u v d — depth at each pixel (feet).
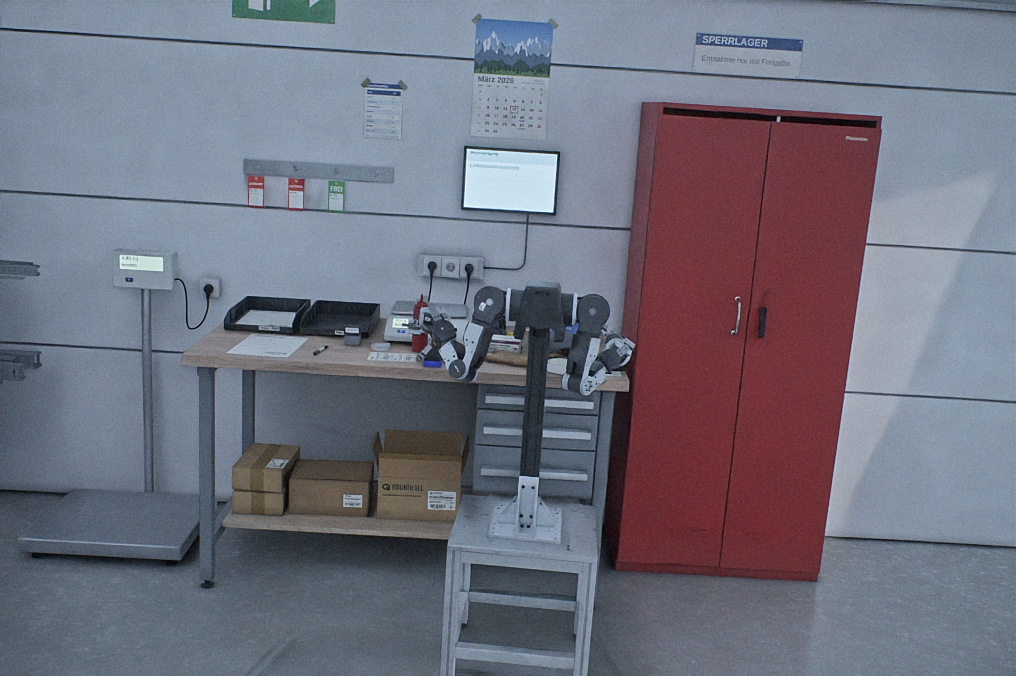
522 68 13.085
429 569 12.771
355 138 13.277
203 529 11.770
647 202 12.152
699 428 12.558
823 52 13.057
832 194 11.925
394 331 12.147
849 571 13.477
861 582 13.175
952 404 14.110
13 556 12.417
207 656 10.515
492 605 11.959
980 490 14.394
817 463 12.665
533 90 13.145
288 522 12.315
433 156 13.332
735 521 12.833
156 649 10.584
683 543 12.897
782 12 12.946
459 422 14.143
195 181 13.393
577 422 11.419
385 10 12.924
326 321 12.961
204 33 12.978
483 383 11.165
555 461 11.521
